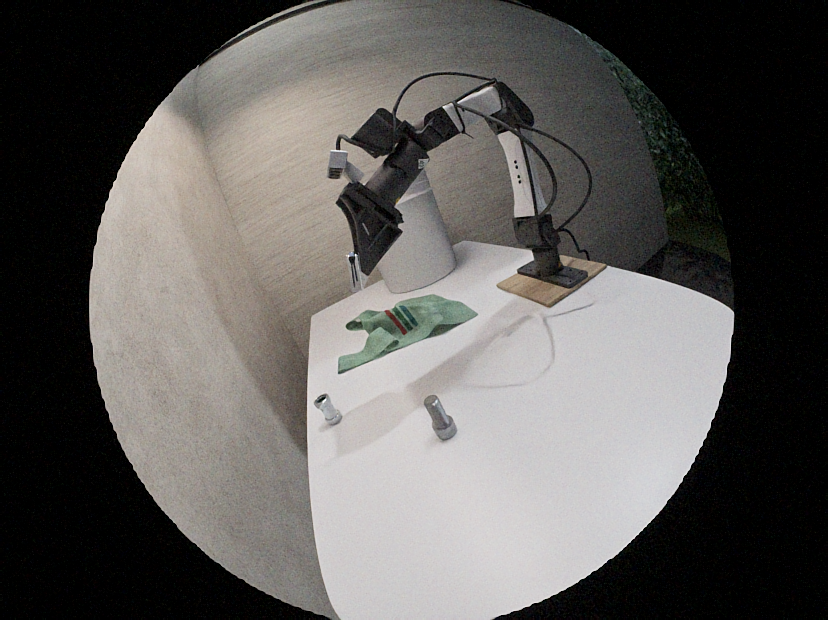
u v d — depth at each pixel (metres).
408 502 0.305
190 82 0.695
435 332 0.672
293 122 1.107
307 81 1.056
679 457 0.164
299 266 1.293
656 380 0.283
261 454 0.565
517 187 0.587
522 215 0.602
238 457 0.470
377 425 0.462
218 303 0.724
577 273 0.592
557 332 0.484
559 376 0.393
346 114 1.162
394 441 0.415
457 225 1.445
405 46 1.110
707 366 0.225
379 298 1.055
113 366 0.224
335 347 0.820
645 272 1.848
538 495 0.247
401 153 0.414
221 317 0.710
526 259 0.838
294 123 1.110
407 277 0.963
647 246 1.932
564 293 0.567
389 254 0.940
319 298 1.355
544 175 1.504
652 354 0.323
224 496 0.347
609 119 1.537
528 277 0.702
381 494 0.330
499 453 0.324
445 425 0.379
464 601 0.153
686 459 0.149
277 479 0.561
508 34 1.191
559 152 1.494
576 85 1.402
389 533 0.269
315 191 1.227
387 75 1.147
